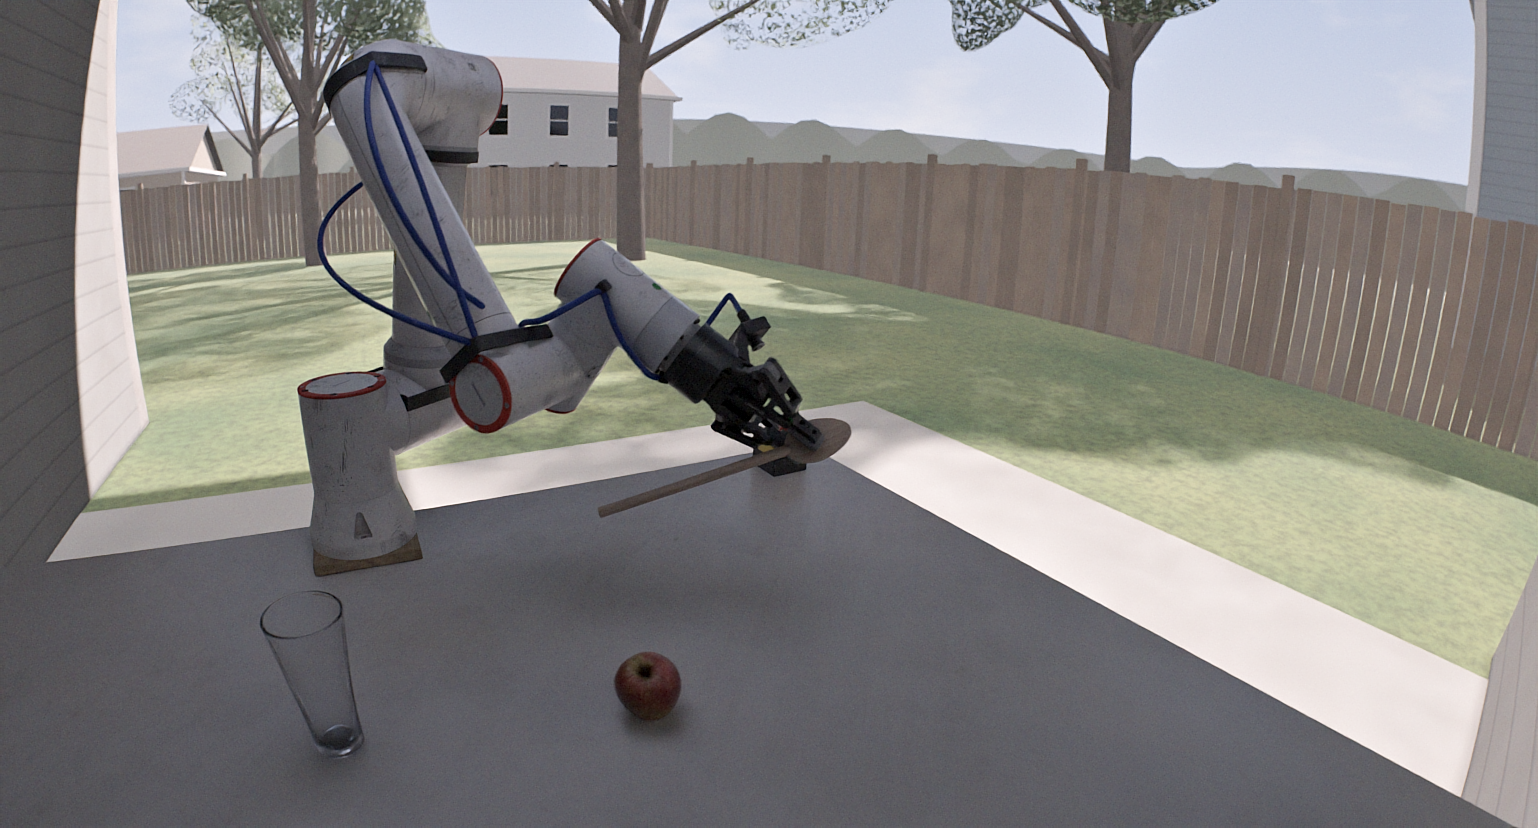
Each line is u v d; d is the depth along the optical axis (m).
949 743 0.562
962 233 8.713
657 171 16.672
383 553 0.815
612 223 16.988
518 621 0.732
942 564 0.876
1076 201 7.078
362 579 0.783
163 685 0.542
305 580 0.765
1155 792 0.475
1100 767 0.513
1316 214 4.779
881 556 0.898
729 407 0.731
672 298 0.714
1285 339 5.214
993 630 0.730
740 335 0.757
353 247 14.079
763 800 0.505
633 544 0.916
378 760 0.510
